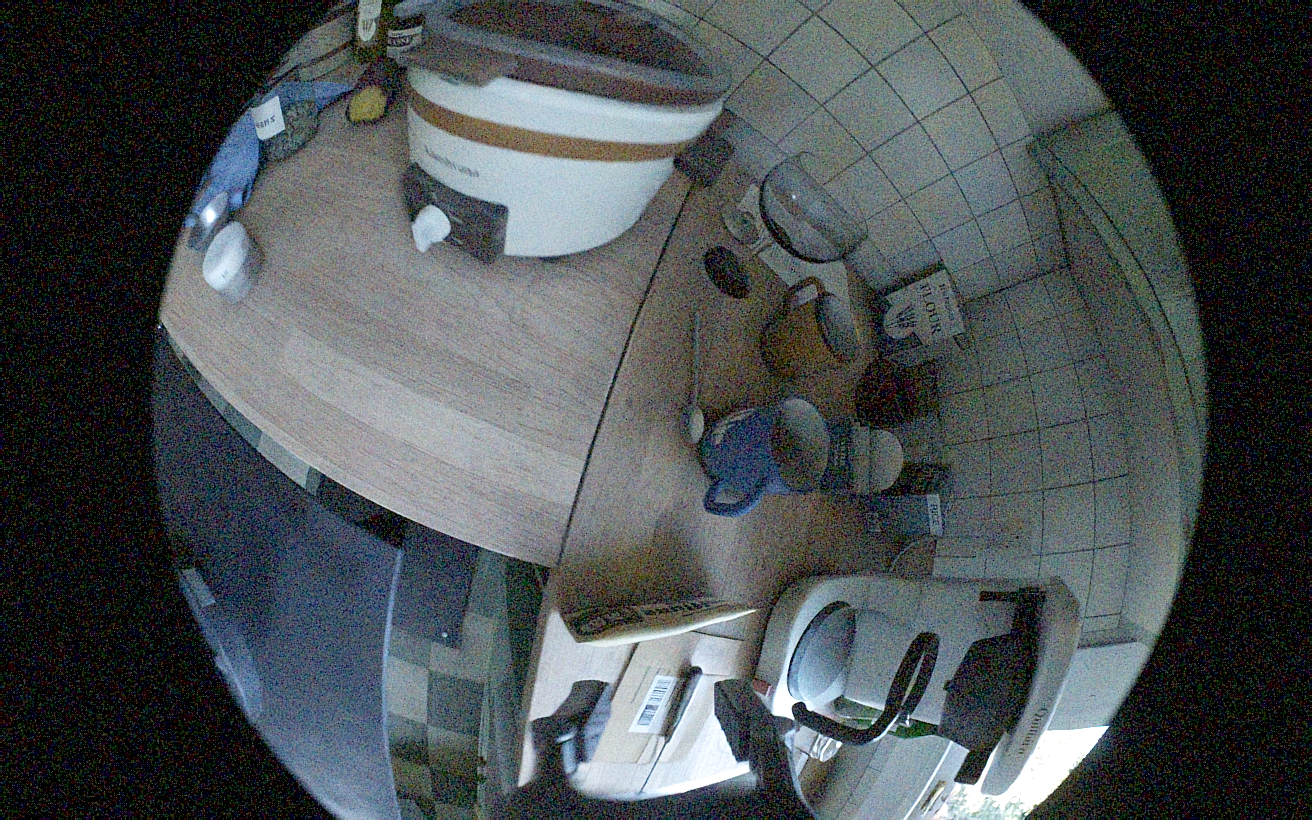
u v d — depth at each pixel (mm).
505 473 220
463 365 216
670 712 234
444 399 204
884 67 208
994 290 461
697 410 312
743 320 377
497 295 237
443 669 692
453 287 217
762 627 313
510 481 221
